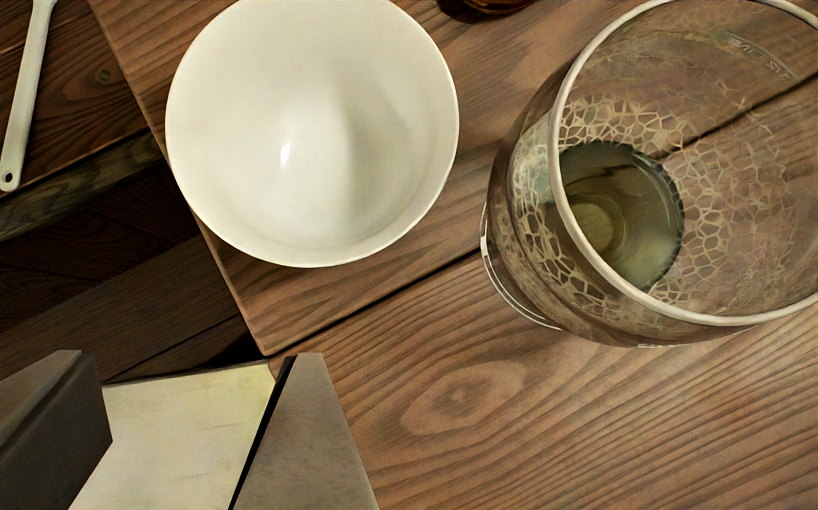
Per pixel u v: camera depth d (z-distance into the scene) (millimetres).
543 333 268
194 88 213
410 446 264
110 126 586
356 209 263
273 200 259
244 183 245
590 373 266
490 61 279
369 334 269
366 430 265
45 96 589
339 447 82
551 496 262
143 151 584
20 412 92
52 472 96
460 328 269
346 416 266
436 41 280
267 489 75
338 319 271
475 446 264
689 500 262
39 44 584
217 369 397
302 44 233
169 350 1015
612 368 267
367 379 267
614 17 280
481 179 274
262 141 258
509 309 269
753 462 263
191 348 1015
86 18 595
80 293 959
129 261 925
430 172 212
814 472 262
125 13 282
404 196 240
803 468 262
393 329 269
